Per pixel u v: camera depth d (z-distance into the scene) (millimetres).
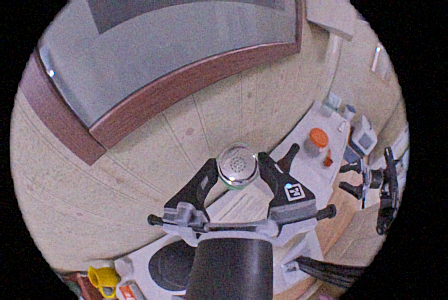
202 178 134
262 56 137
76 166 93
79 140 69
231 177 141
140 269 292
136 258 324
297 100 416
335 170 402
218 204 437
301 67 280
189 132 183
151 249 352
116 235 224
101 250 222
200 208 100
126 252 344
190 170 245
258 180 462
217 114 195
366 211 432
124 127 95
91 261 224
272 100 280
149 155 161
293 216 70
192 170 249
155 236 383
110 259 309
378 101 562
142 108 96
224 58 111
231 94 186
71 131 60
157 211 268
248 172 138
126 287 197
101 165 119
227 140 260
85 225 138
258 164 140
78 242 137
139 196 196
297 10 102
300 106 499
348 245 357
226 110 202
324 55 380
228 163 145
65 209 94
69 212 102
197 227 92
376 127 744
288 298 377
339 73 1053
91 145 80
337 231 628
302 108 552
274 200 86
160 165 186
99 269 197
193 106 159
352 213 643
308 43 225
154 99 98
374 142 654
